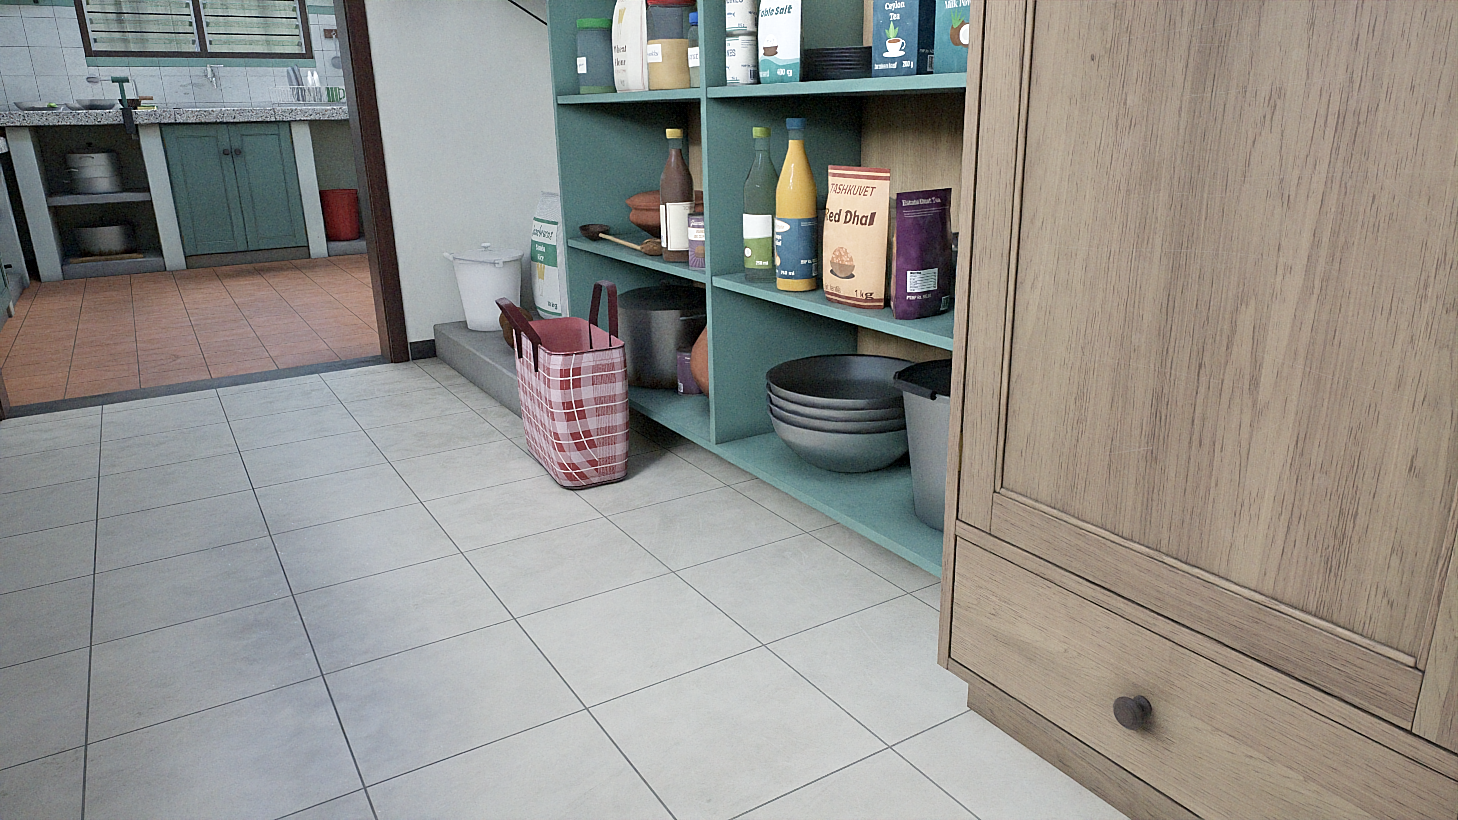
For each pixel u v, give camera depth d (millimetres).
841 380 1997
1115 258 955
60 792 1198
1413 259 731
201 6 5604
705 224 1852
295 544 1882
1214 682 935
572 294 2518
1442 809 776
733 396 1971
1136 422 968
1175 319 911
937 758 1229
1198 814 978
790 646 1491
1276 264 820
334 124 6079
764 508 2008
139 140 5311
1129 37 900
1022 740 1250
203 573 1769
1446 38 688
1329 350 795
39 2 5160
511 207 3334
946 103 1763
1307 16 764
